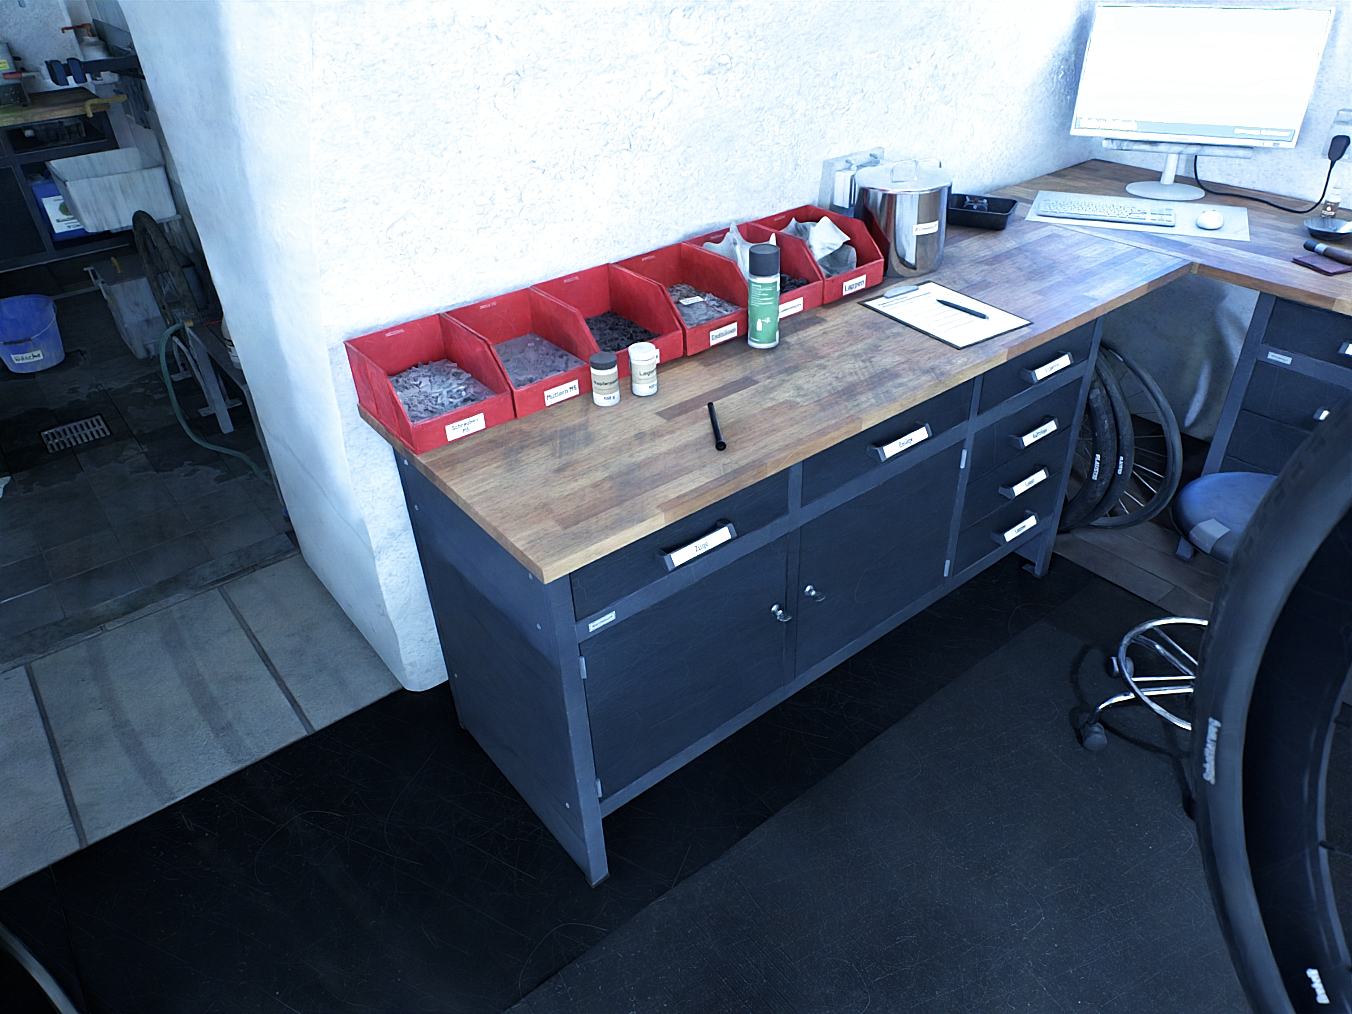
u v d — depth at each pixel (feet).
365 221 5.614
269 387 7.602
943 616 8.351
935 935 5.879
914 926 5.933
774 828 6.568
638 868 6.358
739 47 6.528
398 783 7.020
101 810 6.909
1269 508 1.426
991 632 8.160
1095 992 5.554
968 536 7.501
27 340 12.792
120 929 6.113
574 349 6.299
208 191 6.672
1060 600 8.476
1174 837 6.402
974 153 9.203
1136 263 7.701
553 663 5.197
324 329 5.854
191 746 7.392
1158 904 6.001
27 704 7.829
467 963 5.845
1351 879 6.100
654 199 6.911
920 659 7.916
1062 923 5.917
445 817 6.753
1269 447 7.883
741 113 6.924
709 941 5.896
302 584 9.041
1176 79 8.638
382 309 6.047
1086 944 5.798
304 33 4.725
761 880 6.237
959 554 7.535
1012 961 5.725
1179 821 6.505
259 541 9.591
